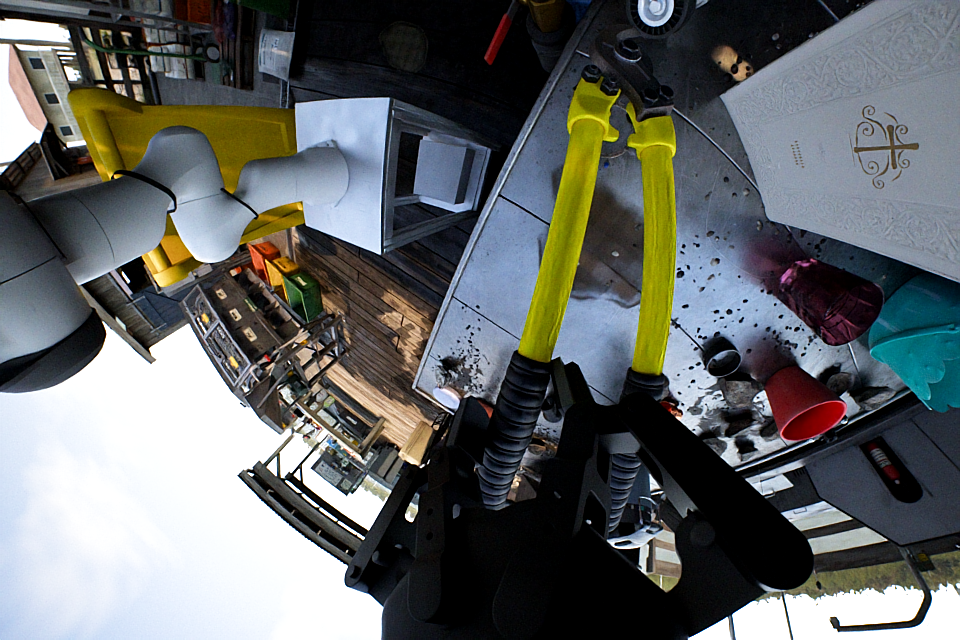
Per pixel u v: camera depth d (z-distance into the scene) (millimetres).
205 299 1568
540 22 134
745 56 79
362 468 5229
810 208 91
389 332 2136
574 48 137
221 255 268
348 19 605
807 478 975
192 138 148
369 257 1654
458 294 397
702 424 353
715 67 100
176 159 138
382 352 2424
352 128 371
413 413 3131
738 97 97
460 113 865
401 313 1896
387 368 2603
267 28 593
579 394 85
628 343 327
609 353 351
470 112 850
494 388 518
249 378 1590
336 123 371
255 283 2090
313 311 2277
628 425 56
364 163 418
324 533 3203
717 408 319
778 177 110
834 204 68
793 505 965
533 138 217
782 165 98
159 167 121
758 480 924
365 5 549
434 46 670
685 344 287
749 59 79
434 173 877
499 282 354
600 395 412
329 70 822
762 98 77
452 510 63
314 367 4084
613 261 269
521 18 517
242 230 297
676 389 336
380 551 59
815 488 592
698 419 351
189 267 578
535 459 674
